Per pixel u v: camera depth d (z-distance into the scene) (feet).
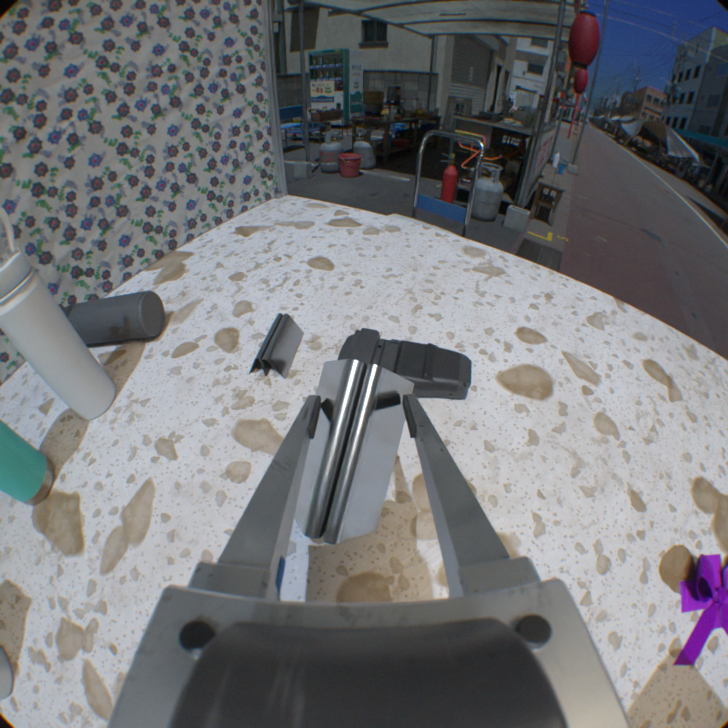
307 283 1.779
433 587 0.808
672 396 1.267
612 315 1.691
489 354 1.434
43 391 1.217
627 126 52.640
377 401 0.492
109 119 1.207
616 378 1.347
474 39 17.988
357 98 19.111
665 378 1.350
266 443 1.121
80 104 1.003
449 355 1.299
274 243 2.115
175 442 1.100
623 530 0.867
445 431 1.168
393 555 0.876
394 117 11.668
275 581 0.235
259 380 1.313
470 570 0.215
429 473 0.356
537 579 0.198
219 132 1.918
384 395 0.507
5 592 0.564
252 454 1.089
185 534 0.877
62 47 0.696
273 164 2.532
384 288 1.753
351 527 0.480
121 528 0.854
